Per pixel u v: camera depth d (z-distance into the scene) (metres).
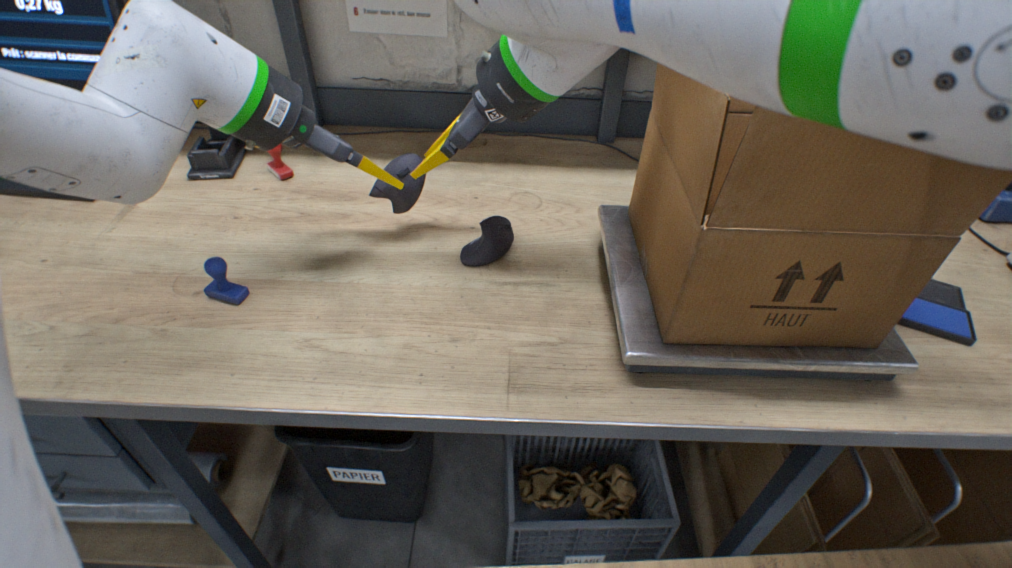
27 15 0.973
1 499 0.219
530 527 1.200
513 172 1.132
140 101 0.548
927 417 0.710
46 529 0.241
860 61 0.254
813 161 0.511
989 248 0.999
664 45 0.353
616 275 0.807
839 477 1.288
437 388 0.716
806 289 0.640
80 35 0.985
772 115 0.473
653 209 0.766
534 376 0.737
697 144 0.581
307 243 0.931
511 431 0.703
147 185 0.586
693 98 0.587
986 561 0.549
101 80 0.540
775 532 1.238
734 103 0.790
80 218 0.960
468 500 1.514
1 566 0.216
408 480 1.255
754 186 0.534
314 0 1.089
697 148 0.582
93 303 0.806
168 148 0.587
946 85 0.231
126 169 0.543
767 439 0.706
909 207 0.553
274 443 1.458
